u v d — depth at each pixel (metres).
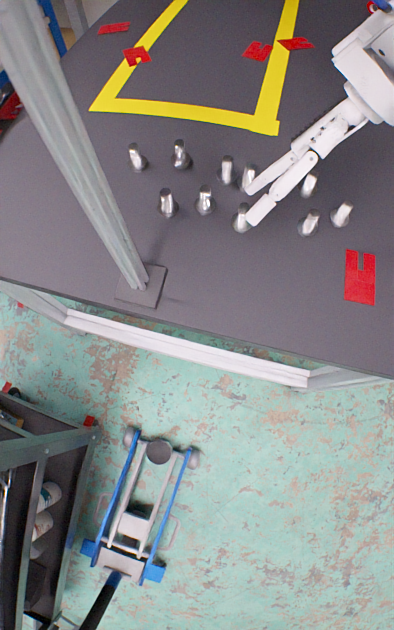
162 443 1.045
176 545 1.033
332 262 0.491
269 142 0.548
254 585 0.982
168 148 0.545
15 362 1.201
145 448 1.046
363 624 0.890
